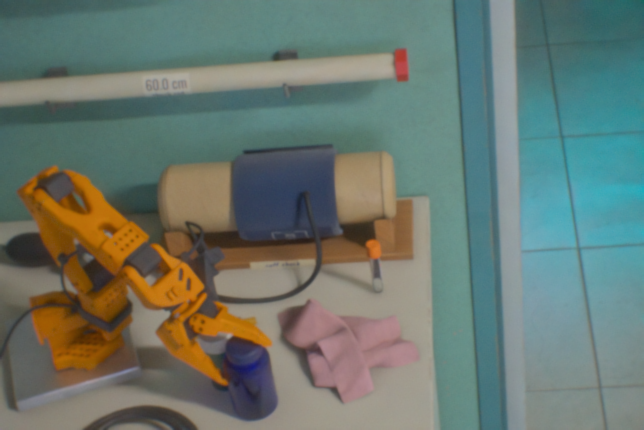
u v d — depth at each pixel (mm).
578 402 2504
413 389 1506
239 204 1641
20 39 1650
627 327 2638
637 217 2889
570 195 2978
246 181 1642
